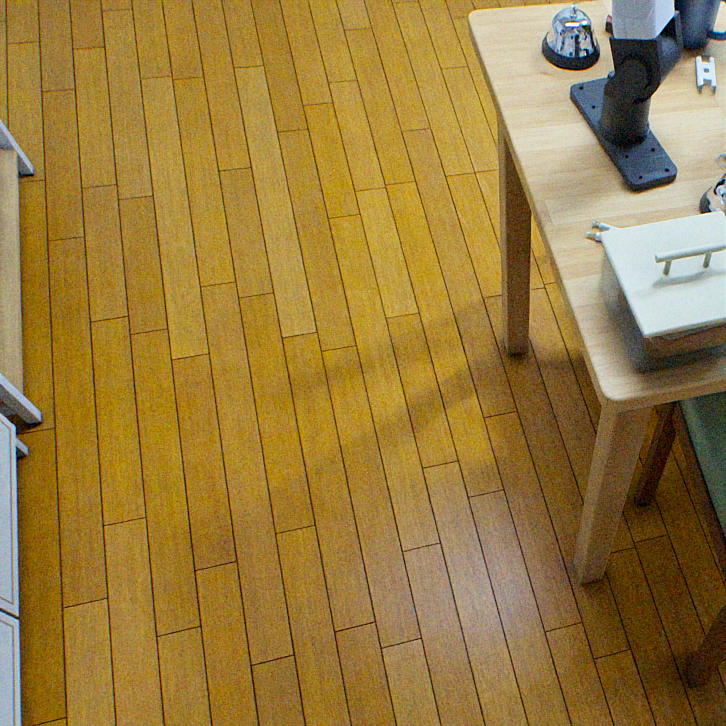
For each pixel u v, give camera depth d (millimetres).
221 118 1887
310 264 1734
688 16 1051
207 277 1687
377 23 2098
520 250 1415
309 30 2055
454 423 1606
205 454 1512
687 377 857
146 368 1577
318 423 1569
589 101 1011
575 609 1467
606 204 952
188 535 1440
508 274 1462
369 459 1549
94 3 2004
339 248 1762
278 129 1894
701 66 1072
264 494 1492
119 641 1347
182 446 1514
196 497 1473
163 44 1970
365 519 1494
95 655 1333
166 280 1672
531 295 1769
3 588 1247
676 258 791
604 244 822
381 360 1650
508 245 1395
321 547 1460
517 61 1044
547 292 1778
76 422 1509
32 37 1927
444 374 1653
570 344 1724
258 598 1406
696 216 853
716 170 1000
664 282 808
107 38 1956
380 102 1973
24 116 1818
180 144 1837
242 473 1505
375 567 1456
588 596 1481
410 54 2061
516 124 993
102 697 1306
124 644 1346
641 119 959
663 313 790
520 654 1419
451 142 1943
